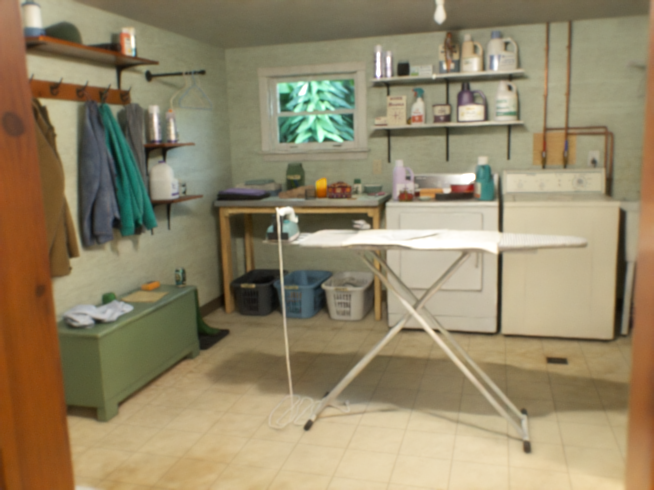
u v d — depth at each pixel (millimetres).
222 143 5035
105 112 3438
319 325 4447
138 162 3656
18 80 855
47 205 2878
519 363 3577
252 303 4917
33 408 892
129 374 3171
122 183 3425
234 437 2789
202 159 4699
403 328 4311
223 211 4700
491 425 2822
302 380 3430
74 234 3044
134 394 3313
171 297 3555
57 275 2923
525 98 4486
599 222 3752
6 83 835
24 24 2790
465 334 4135
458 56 4421
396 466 2496
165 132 4172
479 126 4608
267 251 5262
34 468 896
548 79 4422
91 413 3093
